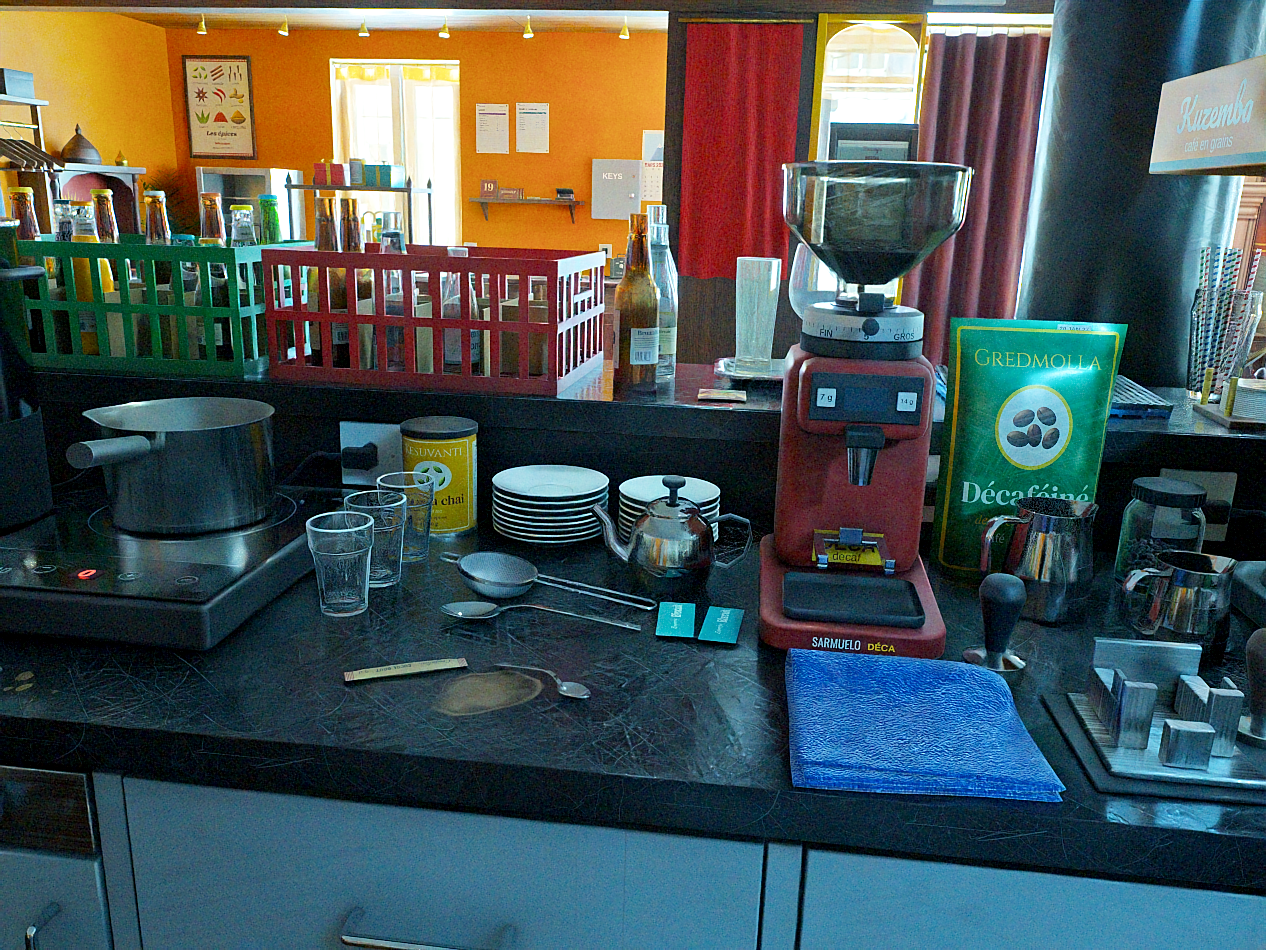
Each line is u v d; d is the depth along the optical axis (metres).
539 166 6.489
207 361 1.387
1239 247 6.075
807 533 1.057
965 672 0.865
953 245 4.631
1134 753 0.771
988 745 0.779
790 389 1.029
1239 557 1.257
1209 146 0.927
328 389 1.332
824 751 0.764
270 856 0.843
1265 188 5.975
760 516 1.324
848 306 1.019
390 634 0.972
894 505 1.038
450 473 1.234
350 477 1.376
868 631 0.927
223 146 6.714
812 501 1.048
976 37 4.396
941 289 4.625
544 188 6.521
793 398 1.028
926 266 4.694
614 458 1.329
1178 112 0.997
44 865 0.877
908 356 1.008
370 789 0.778
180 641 0.900
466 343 1.324
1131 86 1.454
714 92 4.506
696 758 0.770
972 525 1.154
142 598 0.901
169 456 1.027
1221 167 0.903
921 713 0.827
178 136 6.746
